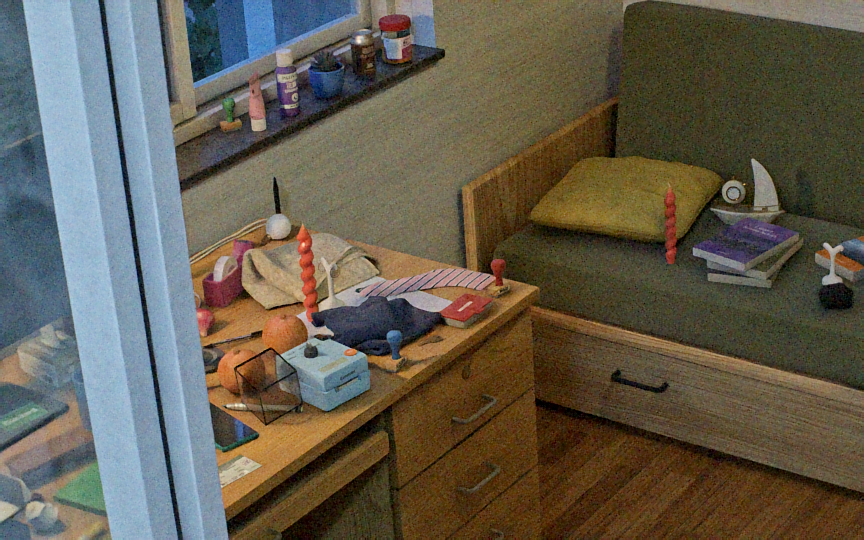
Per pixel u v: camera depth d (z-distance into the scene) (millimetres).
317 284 3357
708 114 4528
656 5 4583
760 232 4145
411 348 3156
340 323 3158
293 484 2958
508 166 4410
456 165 4314
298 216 3860
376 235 4107
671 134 4606
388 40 4017
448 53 4192
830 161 4352
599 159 4534
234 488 2768
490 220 4385
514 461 3443
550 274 4240
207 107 3746
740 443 4095
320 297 3354
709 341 4032
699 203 4313
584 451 4244
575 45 4651
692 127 4564
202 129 3716
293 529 3355
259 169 3723
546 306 4315
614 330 4194
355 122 3956
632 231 4213
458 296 3332
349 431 2943
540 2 4472
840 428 3909
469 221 4337
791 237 4114
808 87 4344
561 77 4626
